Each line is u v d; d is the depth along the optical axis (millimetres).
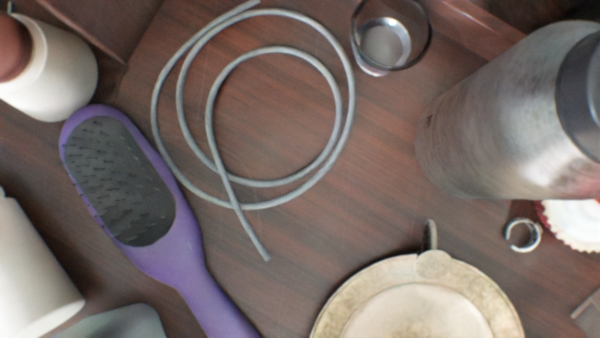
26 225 428
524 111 252
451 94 372
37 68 380
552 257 458
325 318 444
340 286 444
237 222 459
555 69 240
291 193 456
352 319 451
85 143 441
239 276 457
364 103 462
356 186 460
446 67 463
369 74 463
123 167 440
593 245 418
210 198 455
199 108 462
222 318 440
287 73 463
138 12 428
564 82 225
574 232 414
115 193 440
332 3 465
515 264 458
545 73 244
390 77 463
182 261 442
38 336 446
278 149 461
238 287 457
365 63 411
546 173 256
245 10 465
